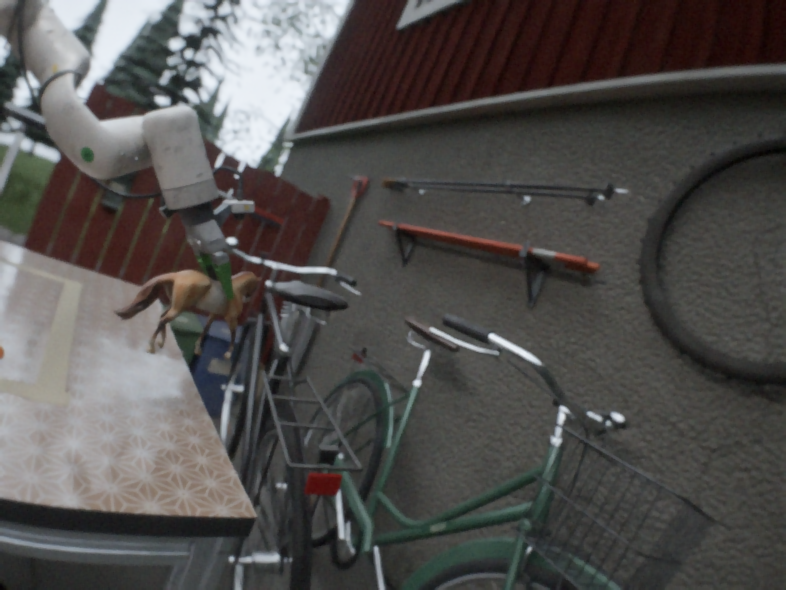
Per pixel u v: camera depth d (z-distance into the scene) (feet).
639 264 3.975
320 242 9.811
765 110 3.610
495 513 3.096
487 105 6.464
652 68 4.531
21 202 11.377
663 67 4.503
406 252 7.132
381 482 4.421
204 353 7.406
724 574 2.774
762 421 2.976
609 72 4.982
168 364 2.524
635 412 3.748
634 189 4.476
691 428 3.354
